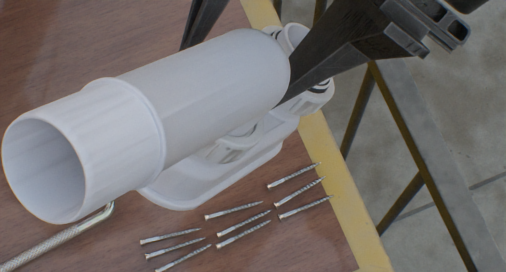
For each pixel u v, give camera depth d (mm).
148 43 596
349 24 397
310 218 558
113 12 603
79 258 553
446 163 671
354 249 555
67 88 587
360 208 563
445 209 666
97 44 596
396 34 374
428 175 675
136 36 597
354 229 559
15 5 606
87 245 555
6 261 545
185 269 549
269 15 604
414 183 751
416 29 394
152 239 551
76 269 551
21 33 600
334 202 564
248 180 566
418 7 403
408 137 689
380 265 552
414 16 391
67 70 591
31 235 558
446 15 403
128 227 558
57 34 599
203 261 551
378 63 697
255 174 567
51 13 604
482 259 649
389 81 692
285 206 560
